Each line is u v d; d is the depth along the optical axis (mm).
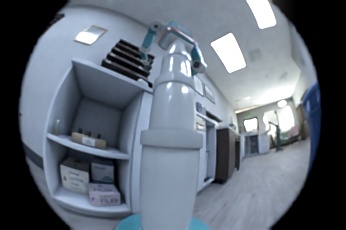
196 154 180
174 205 122
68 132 392
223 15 895
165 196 129
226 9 730
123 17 976
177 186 139
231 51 1670
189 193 142
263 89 2627
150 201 129
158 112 209
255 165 1207
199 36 1548
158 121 200
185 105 211
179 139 164
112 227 129
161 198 128
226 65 2143
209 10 887
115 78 401
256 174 759
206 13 973
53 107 175
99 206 199
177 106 204
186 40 367
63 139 205
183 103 210
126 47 857
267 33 690
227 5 627
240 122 4938
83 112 551
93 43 638
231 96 3644
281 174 345
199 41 1676
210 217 285
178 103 207
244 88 2943
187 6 899
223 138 1022
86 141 312
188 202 133
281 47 683
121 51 805
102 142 376
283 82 1707
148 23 1303
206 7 838
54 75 323
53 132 186
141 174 172
